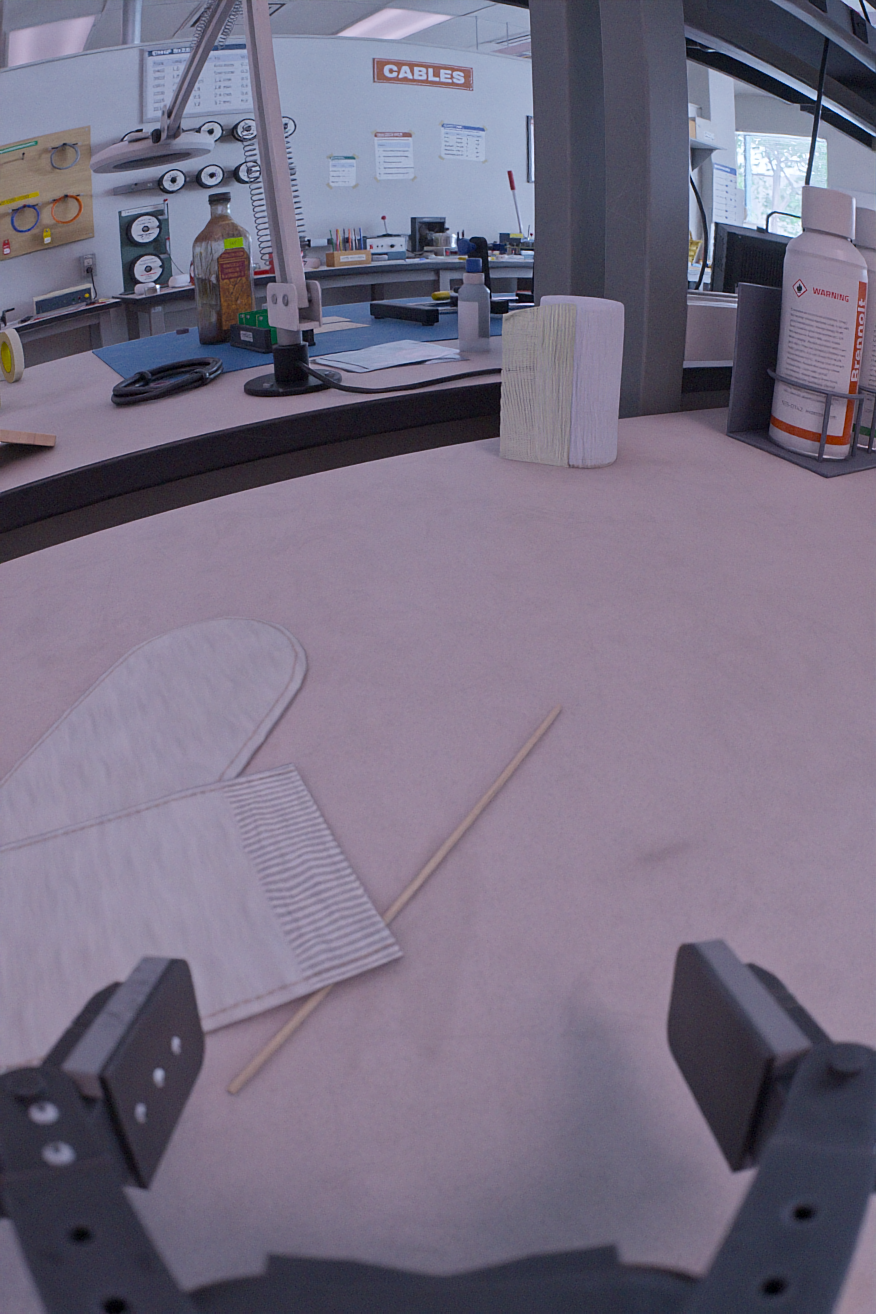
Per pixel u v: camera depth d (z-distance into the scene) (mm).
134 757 209
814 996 138
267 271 2521
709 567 311
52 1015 132
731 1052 82
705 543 332
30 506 457
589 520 352
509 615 277
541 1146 116
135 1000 91
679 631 266
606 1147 115
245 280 860
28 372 942
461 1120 122
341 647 261
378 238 2820
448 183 3221
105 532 360
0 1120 57
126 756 209
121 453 483
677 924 160
